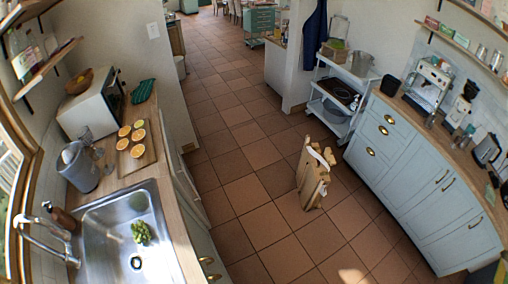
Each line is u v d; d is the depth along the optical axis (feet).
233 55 11.666
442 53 2.894
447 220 2.638
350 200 5.076
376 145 4.358
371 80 4.484
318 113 6.545
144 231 2.087
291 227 4.607
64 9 1.648
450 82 2.338
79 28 2.182
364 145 4.726
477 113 2.454
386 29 4.136
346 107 5.484
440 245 2.781
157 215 1.859
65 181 1.927
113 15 2.519
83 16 2.080
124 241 2.042
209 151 6.287
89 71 2.356
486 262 1.850
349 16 5.058
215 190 5.318
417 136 3.141
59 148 1.976
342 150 6.368
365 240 4.216
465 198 2.179
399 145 3.660
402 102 3.490
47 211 1.141
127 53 3.267
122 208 2.073
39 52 1.192
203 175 5.647
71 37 2.167
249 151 6.313
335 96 5.678
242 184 5.477
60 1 1.337
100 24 2.460
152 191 2.061
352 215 4.753
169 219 1.850
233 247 4.230
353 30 5.212
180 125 5.404
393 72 4.585
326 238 4.360
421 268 3.299
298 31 5.129
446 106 3.318
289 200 5.142
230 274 3.755
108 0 2.227
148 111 3.121
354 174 5.687
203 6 30.345
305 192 4.611
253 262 3.984
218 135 6.789
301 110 7.802
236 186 5.427
